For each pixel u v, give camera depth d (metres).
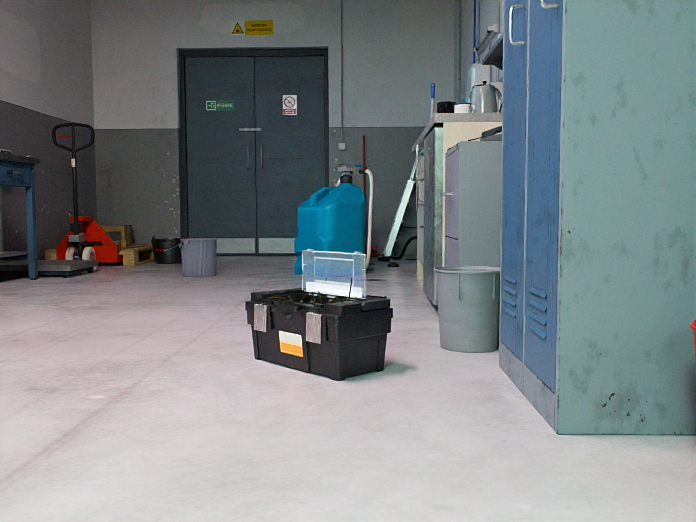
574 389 1.378
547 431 1.408
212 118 7.189
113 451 1.299
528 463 1.229
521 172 1.704
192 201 7.259
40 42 5.940
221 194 7.244
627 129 1.338
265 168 7.209
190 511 1.036
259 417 1.511
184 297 3.679
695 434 1.377
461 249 2.451
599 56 1.329
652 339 1.366
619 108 1.335
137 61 7.049
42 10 5.978
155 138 7.101
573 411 1.382
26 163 4.570
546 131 1.465
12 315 3.048
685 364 1.368
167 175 7.125
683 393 1.372
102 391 1.738
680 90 1.329
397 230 6.640
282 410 1.564
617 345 1.369
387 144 7.031
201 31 7.006
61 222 6.342
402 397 1.671
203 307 3.284
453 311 2.202
